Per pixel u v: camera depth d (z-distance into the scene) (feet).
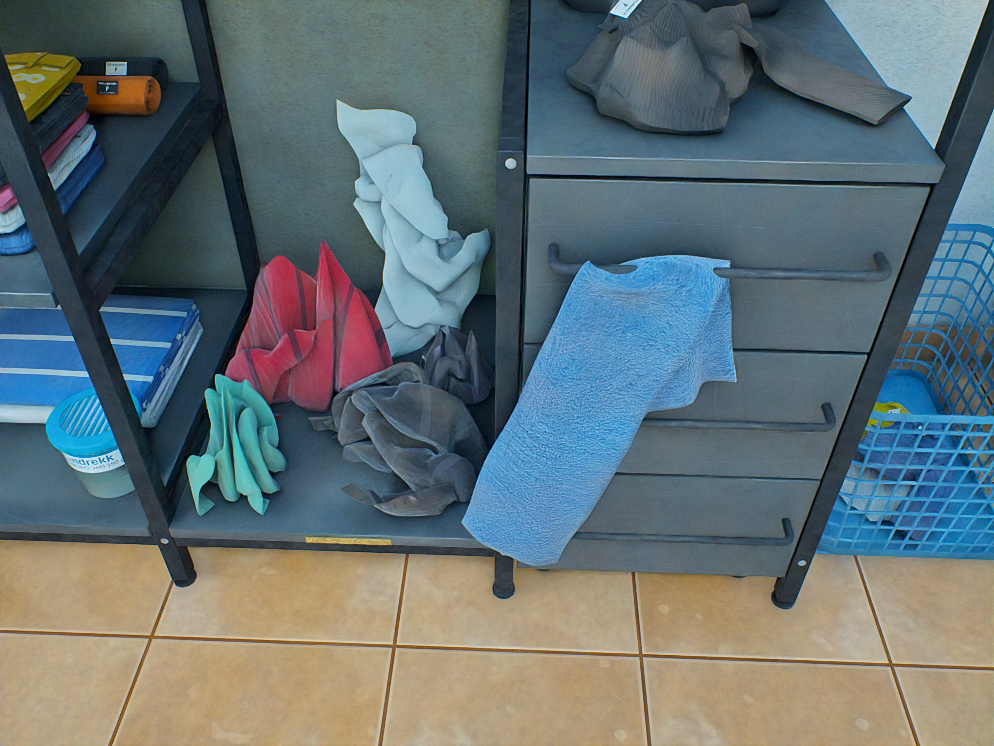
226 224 4.658
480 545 3.637
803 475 3.277
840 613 3.843
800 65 2.775
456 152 4.326
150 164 3.576
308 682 3.586
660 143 2.498
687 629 3.780
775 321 2.804
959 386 4.978
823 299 2.740
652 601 3.886
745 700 3.534
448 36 3.948
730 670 3.634
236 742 3.395
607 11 3.293
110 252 3.141
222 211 4.605
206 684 3.577
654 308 2.621
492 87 4.098
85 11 3.938
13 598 3.885
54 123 3.112
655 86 2.517
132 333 4.268
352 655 3.679
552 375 2.777
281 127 4.275
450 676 3.609
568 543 3.605
